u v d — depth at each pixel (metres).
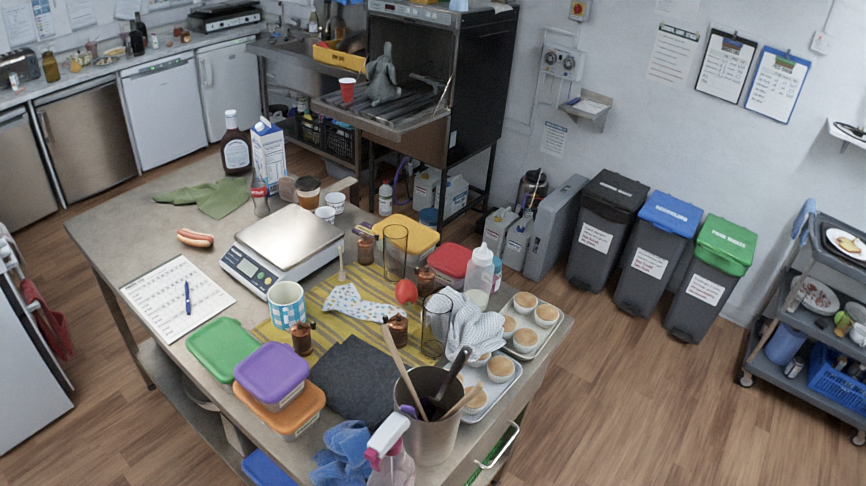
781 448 1.931
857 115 1.755
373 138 2.821
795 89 1.874
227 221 1.500
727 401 2.155
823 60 1.754
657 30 2.181
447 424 0.824
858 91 1.708
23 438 1.638
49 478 1.568
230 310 1.196
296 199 1.592
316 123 3.228
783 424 2.040
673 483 1.809
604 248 2.531
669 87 2.283
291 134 3.523
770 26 1.839
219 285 1.265
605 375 2.267
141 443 1.772
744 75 1.999
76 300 2.361
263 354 0.928
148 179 3.413
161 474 1.681
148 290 1.217
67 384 1.774
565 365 2.306
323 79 3.151
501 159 3.153
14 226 2.707
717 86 2.107
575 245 2.649
